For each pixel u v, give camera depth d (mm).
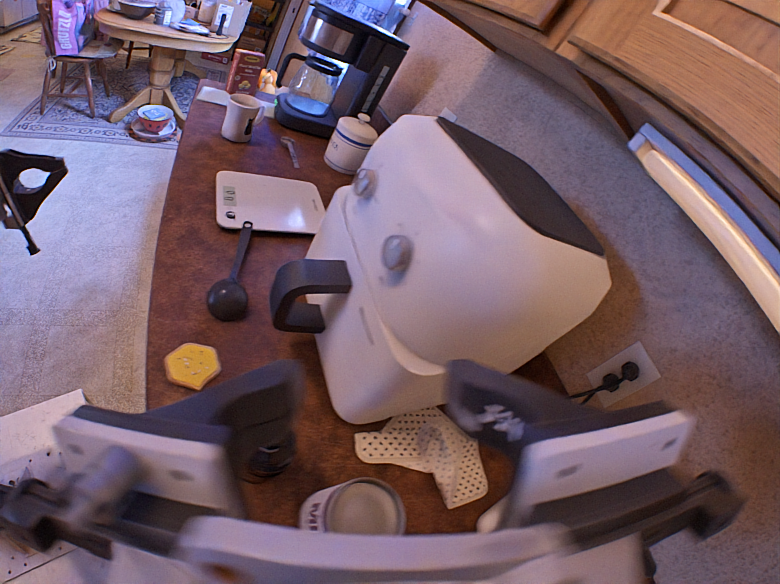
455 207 236
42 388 747
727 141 128
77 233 1151
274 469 242
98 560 356
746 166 122
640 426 52
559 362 541
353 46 700
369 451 384
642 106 186
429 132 291
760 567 197
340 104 900
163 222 445
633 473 52
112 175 1454
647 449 50
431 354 282
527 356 396
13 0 1442
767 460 234
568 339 529
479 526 369
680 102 150
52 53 1161
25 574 258
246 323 421
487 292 229
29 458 379
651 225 408
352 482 256
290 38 2463
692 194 195
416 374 280
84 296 1029
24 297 856
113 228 1284
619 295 454
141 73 2244
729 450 282
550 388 532
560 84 499
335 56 705
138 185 1519
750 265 158
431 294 251
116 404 889
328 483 338
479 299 232
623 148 437
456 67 761
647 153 227
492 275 224
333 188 744
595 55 198
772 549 193
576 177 515
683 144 172
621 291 451
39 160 221
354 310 340
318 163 788
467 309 240
